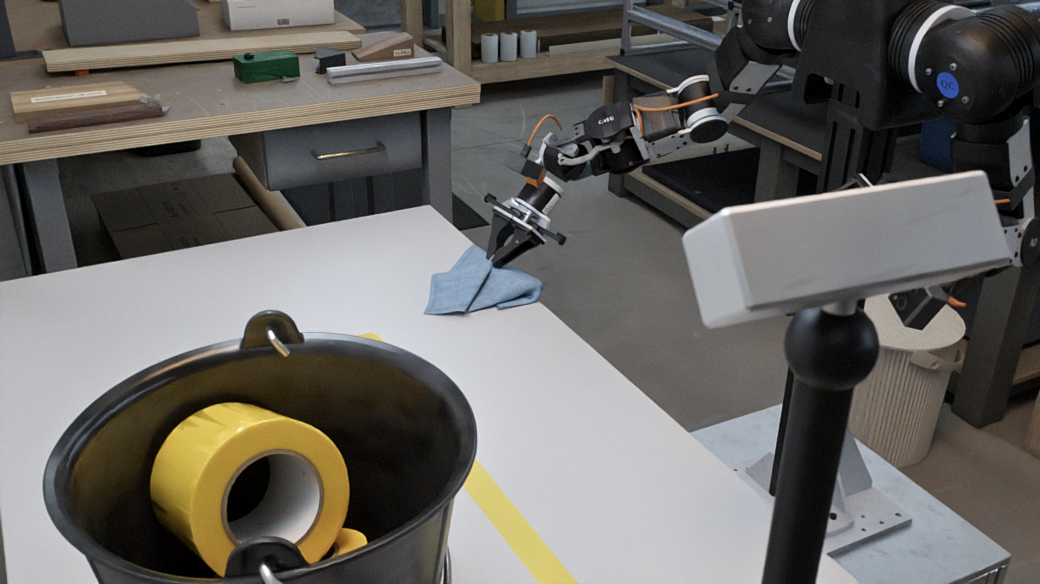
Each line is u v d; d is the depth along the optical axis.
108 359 1.339
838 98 1.215
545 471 1.143
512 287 1.493
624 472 1.144
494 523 1.062
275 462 0.865
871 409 2.294
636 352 2.809
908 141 2.809
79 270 1.573
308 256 1.635
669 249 3.426
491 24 5.191
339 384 0.878
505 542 1.036
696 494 1.112
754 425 1.677
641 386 2.653
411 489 0.869
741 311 0.260
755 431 1.661
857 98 1.188
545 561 1.012
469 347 1.386
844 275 0.268
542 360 1.359
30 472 1.123
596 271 3.263
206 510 0.745
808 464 0.311
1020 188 1.106
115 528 0.778
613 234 3.529
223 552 0.755
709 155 3.841
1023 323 2.401
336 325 1.434
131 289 1.519
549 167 1.525
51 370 1.312
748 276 0.258
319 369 0.876
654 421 1.236
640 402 1.273
